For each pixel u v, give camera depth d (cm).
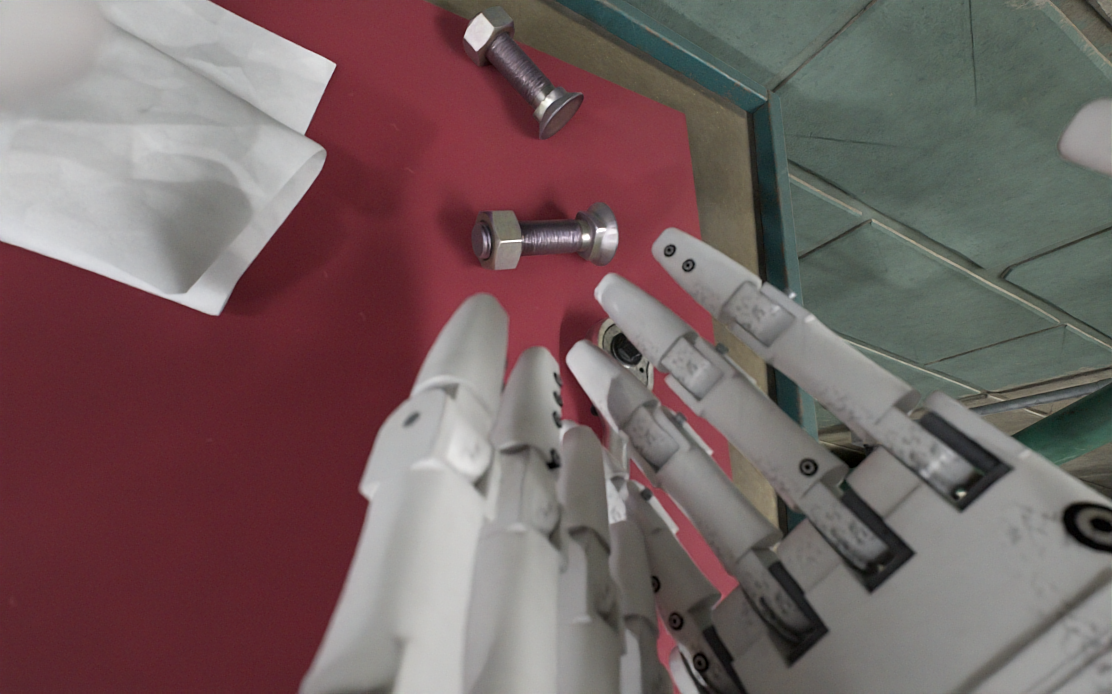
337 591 15.9
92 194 14.1
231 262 16.3
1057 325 74.2
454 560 6.1
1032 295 67.9
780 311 12.5
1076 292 65.7
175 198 15.0
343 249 19.3
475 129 24.0
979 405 102.7
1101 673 6.8
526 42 28.1
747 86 34.9
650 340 14.3
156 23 18.6
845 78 41.5
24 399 14.0
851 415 10.8
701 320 27.0
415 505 6.2
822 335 11.7
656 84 32.4
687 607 11.8
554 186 25.2
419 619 5.2
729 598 11.4
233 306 17.0
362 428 17.7
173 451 15.1
